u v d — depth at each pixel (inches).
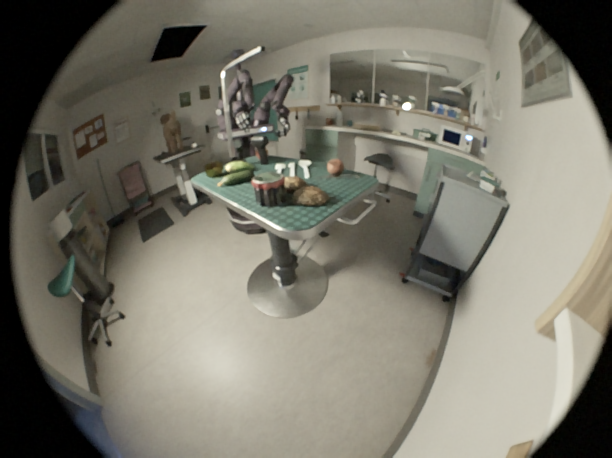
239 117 31.69
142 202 90.10
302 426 22.17
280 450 17.55
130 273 48.99
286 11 40.01
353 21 49.02
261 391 27.64
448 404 14.63
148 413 15.60
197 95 97.90
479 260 33.83
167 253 59.72
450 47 39.01
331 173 30.31
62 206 26.48
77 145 35.99
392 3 27.27
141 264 53.56
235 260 58.23
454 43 36.13
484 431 4.97
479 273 30.98
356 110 89.62
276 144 142.24
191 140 113.39
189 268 54.19
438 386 21.32
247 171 28.32
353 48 67.06
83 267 27.36
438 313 40.87
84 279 27.48
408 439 15.15
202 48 58.76
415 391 25.98
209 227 74.21
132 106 61.71
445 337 32.61
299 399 26.85
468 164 52.62
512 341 10.67
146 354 27.90
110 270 48.19
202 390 25.36
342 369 32.08
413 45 49.42
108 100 42.73
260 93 121.65
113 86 39.78
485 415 6.78
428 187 68.63
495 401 7.08
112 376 17.83
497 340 13.85
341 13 42.26
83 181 50.57
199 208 89.45
